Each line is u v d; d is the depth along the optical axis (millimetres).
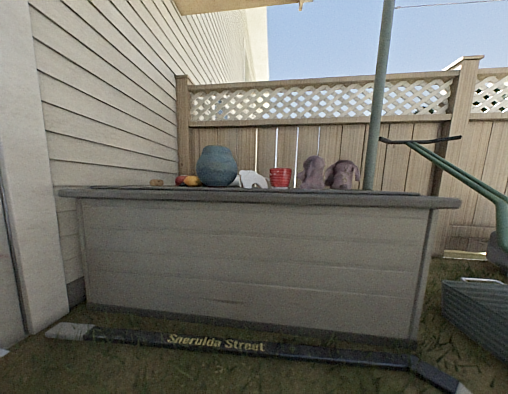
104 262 472
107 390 307
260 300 428
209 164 501
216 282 436
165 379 331
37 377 330
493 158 877
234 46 2296
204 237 424
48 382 323
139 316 485
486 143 871
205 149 527
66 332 415
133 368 349
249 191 419
